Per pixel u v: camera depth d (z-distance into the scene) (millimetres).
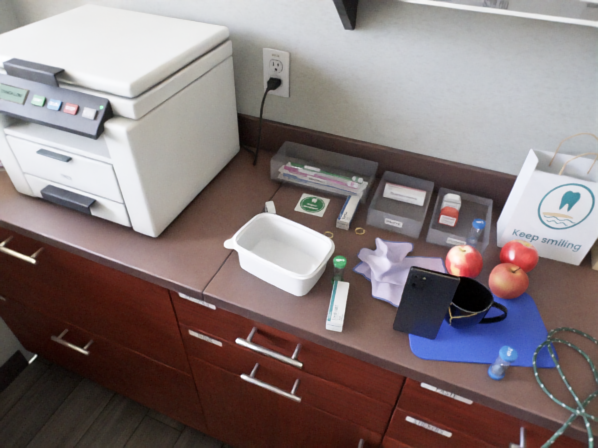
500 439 758
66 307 1171
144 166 801
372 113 1011
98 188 868
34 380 1610
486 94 886
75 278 1030
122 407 1541
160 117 806
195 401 1238
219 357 994
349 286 829
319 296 809
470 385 682
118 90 728
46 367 1650
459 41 844
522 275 775
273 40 993
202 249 895
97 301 1065
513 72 841
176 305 916
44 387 1590
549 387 683
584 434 637
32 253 1037
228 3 980
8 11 1232
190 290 822
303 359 851
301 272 852
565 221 829
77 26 921
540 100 854
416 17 847
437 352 721
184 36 890
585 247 853
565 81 816
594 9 570
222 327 898
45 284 1127
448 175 1014
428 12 834
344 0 783
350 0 818
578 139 871
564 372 703
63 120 757
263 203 1012
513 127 906
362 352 728
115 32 898
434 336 729
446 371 700
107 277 961
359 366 788
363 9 876
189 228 942
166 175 874
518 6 601
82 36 876
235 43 1036
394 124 1007
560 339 739
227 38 952
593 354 729
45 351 1511
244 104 1137
